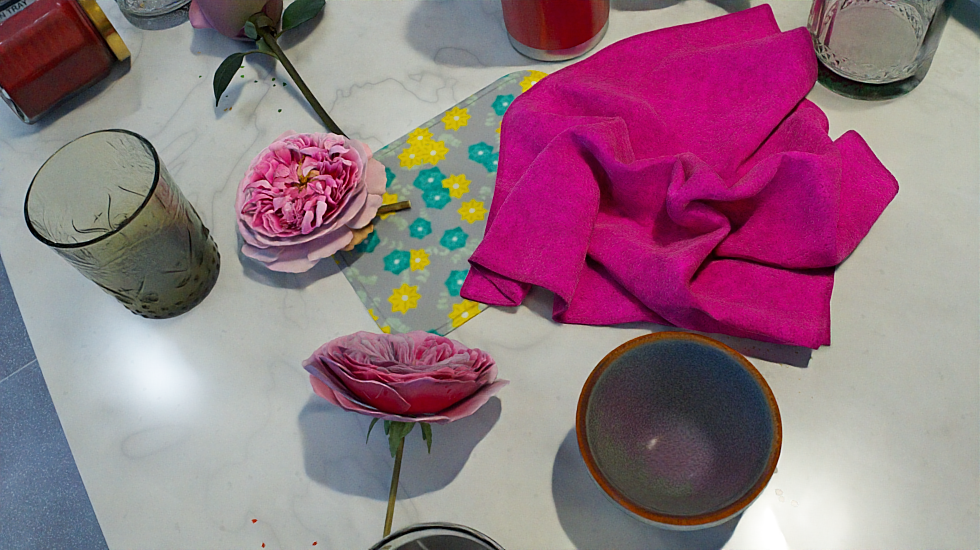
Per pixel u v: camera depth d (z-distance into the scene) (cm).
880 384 44.1
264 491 45.6
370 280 51.4
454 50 60.5
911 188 49.8
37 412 144.5
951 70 53.8
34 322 53.3
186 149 59.0
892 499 41.1
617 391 41.7
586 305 48.5
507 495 43.7
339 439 46.5
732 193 45.6
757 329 43.9
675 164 48.3
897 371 44.3
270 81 61.3
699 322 46.0
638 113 52.7
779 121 51.7
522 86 57.7
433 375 39.4
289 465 46.1
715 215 47.0
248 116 59.9
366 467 45.5
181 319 51.9
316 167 51.6
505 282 49.2
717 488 39.9
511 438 45.2
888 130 52.1
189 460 47.1
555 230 48.4
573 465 44.1
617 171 48.2
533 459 44.5
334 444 46.4
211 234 54.9
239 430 47.6
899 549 39.8
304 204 49.9
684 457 42.7
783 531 41.0
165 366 50.4
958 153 50.6
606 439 41.0
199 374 49.8
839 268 47.8
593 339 47.6
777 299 46.1
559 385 46.4
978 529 39.7
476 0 62.8
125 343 51.6
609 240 48.6
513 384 46.8
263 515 44.9
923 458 41.8
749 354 45.9
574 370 46.7
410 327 49.3
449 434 45.8
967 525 39.9
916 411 43.1
